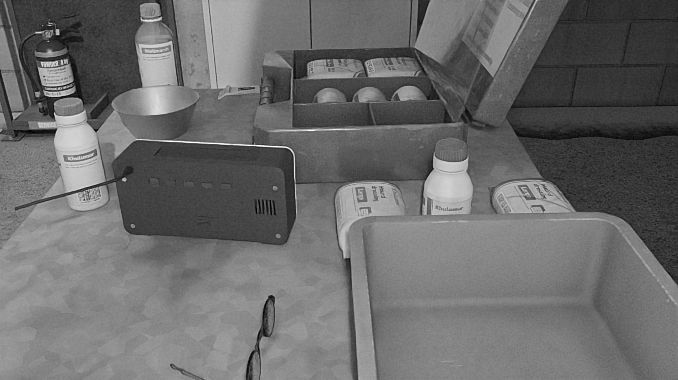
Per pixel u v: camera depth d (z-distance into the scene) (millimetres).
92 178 731
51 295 608
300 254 665
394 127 771
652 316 483
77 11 2779
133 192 673
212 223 677
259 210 663
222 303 596
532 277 579
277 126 771
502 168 834
